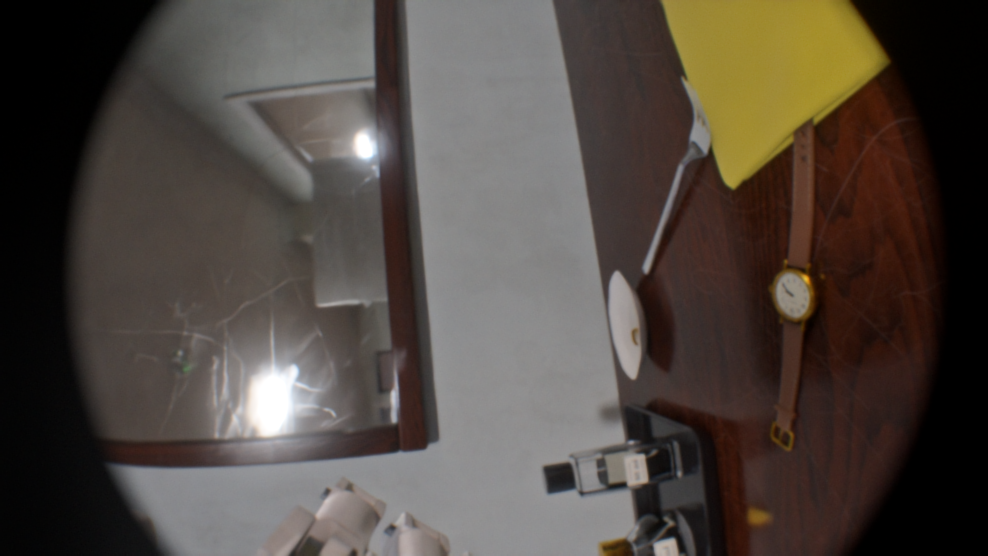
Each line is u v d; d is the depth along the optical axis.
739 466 0.272
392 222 0.524
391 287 0.510
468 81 0.600
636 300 0.400
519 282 0.556
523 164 0.585
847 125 0.165
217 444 0.457
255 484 0.478
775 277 0.227
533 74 0.613
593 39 0.467
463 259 0.554
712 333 0.299
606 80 0.446
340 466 0.494
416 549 0.081
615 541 0.350
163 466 0.443
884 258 0.155
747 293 0.254
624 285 0.435
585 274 0.567
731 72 0.238
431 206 0.562
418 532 0.092
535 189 0.581
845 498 0.176
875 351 0.162
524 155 0.588
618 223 0.460
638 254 0.416
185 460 0.448
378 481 0.495
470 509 0.500
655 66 0.335
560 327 0.550
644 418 0.430
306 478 0.486
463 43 0.611
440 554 0.086
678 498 0.361
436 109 0.587
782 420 0.225
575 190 0.586
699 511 0.323
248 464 0.457
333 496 0.085
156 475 0.463
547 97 0.608
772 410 0.237
